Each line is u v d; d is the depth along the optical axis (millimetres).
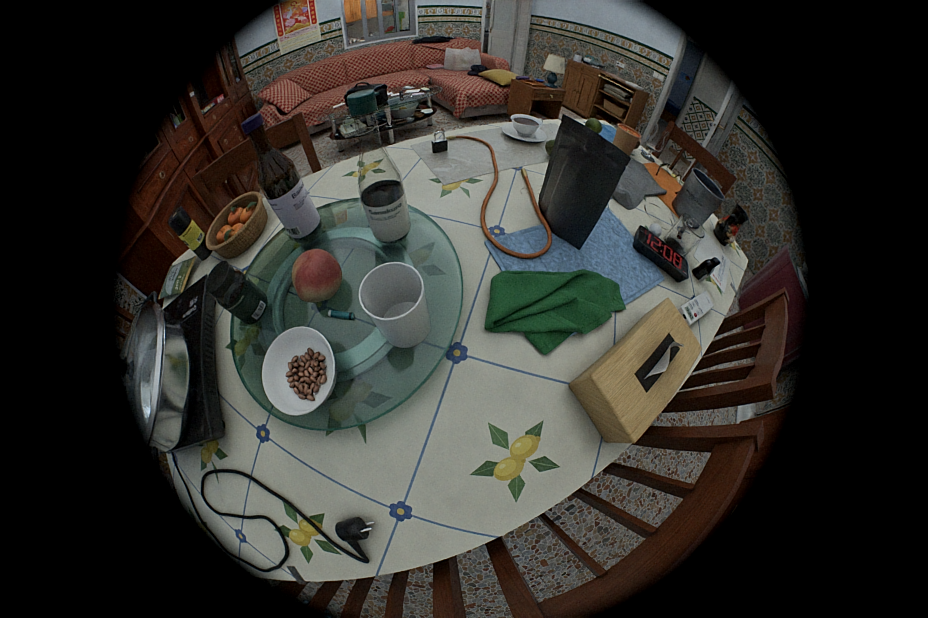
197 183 405
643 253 468
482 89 1928
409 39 2157
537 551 678
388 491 271
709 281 457
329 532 224
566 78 2377
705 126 1794
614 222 518
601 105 2342
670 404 396
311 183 576
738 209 423
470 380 353
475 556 678
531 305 392
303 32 1384
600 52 1882
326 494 257
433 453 302
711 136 1041
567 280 401
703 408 305
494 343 381
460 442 311
